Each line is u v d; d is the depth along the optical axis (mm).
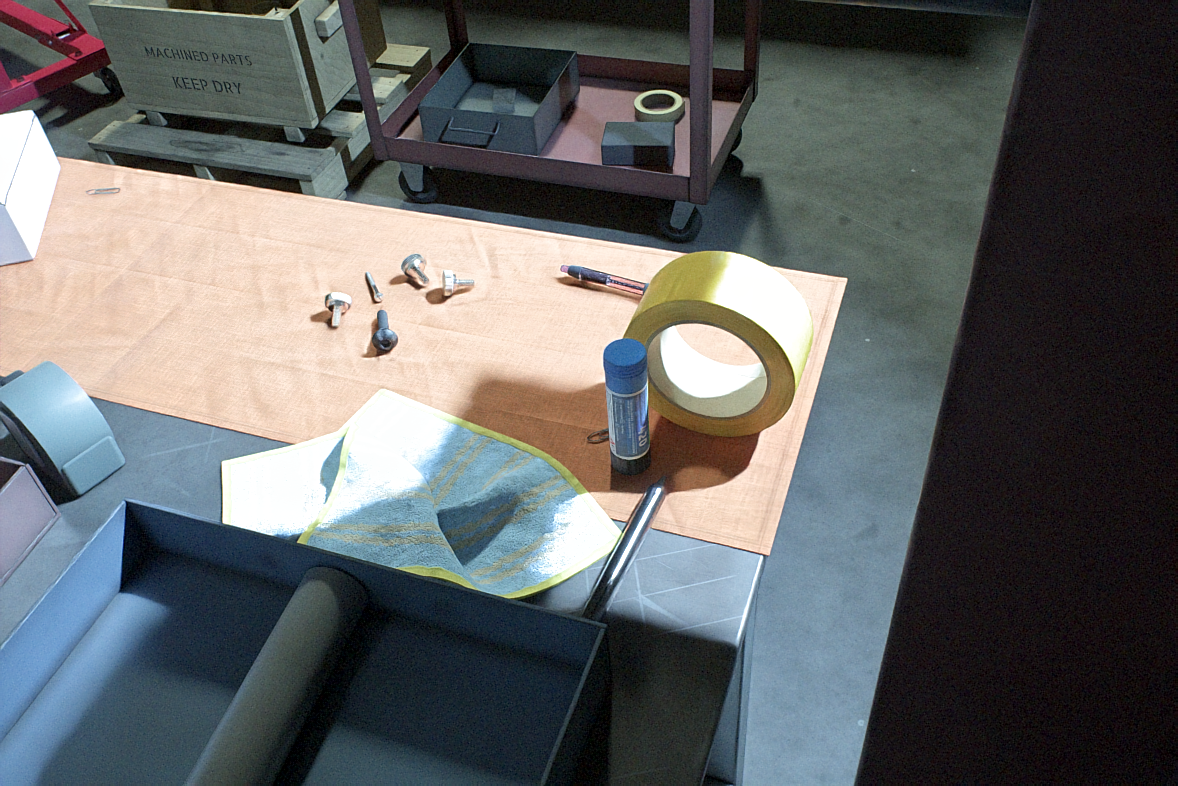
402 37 3092
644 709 552
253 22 2258
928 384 1913
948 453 329
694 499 650
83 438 671
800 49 2862
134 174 976
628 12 3103
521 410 716
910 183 2372
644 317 637
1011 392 308
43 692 581
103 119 2862
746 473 662
